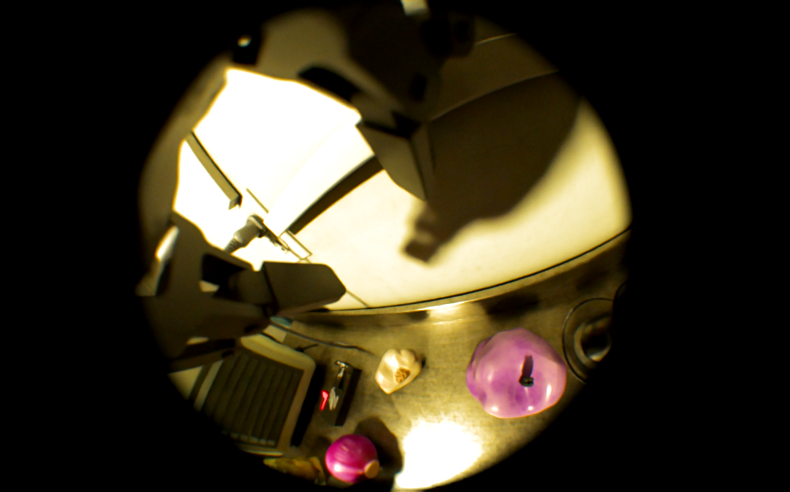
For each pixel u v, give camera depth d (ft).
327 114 0.240
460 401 0.346
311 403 0.597
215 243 0.812
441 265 0.476
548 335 0.316
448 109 0.171
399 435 0.325
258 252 0.689
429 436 0.282
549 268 0.382
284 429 0.371
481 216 0.330
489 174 0.261
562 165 0.185
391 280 0.588
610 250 0.186
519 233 0.331
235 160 0.333
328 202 0.393
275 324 0.417
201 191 0.457
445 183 0.300
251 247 0.673
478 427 0.233
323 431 0.422
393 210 0.374
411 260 0.486
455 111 0.200
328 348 0.925
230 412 0.241
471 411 0.295
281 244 0.546
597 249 0.232
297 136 0.277
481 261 0.430
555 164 0.191
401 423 0.368
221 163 0.343
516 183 0.253
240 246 0.410
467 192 0.301
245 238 0.414
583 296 0.284
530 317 0.412
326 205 0.401
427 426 0.320
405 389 0.490
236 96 0.197
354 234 0.456
